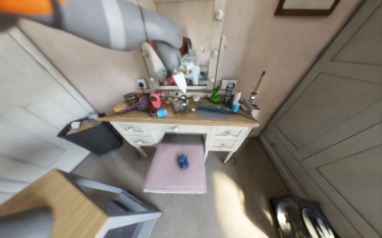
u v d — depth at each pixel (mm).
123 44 242
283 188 820
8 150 601
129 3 215
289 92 835
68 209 268
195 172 563
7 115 593
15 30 599
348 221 475
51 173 351
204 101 756
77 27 164
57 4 131
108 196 779
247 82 803
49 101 784
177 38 322
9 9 110
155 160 633
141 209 623
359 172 445
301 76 731
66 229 236
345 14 485
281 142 926
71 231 233
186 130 626
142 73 806
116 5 193
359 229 430
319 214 484
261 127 1195
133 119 568
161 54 361
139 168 983
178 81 397
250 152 1133
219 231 624
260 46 620
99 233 237
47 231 227
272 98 892
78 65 783
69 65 787
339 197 503
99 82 890
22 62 641
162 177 546
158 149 706
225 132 627
